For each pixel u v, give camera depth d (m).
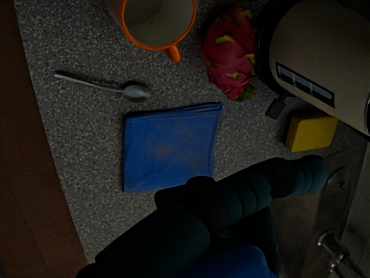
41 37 0.446
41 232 1.732
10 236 1.674
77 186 0.575
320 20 0.480
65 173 0.555
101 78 0.505
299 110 0.676
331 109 0.480
